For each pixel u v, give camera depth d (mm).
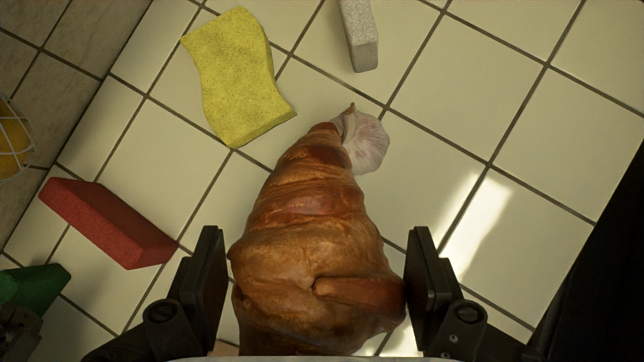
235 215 411
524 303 376
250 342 181
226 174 416
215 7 433
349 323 173
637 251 624
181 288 149
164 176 423
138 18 442
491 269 382
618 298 635
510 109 392
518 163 387
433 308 152
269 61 402
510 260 380
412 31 408
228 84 395
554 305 666
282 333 172
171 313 143
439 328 138
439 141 396
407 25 409
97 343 416
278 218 183
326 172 194
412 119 402
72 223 354
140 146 428
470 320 142
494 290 380
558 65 390
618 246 649
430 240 172
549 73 391
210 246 170
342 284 162
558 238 377
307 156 198
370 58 376
